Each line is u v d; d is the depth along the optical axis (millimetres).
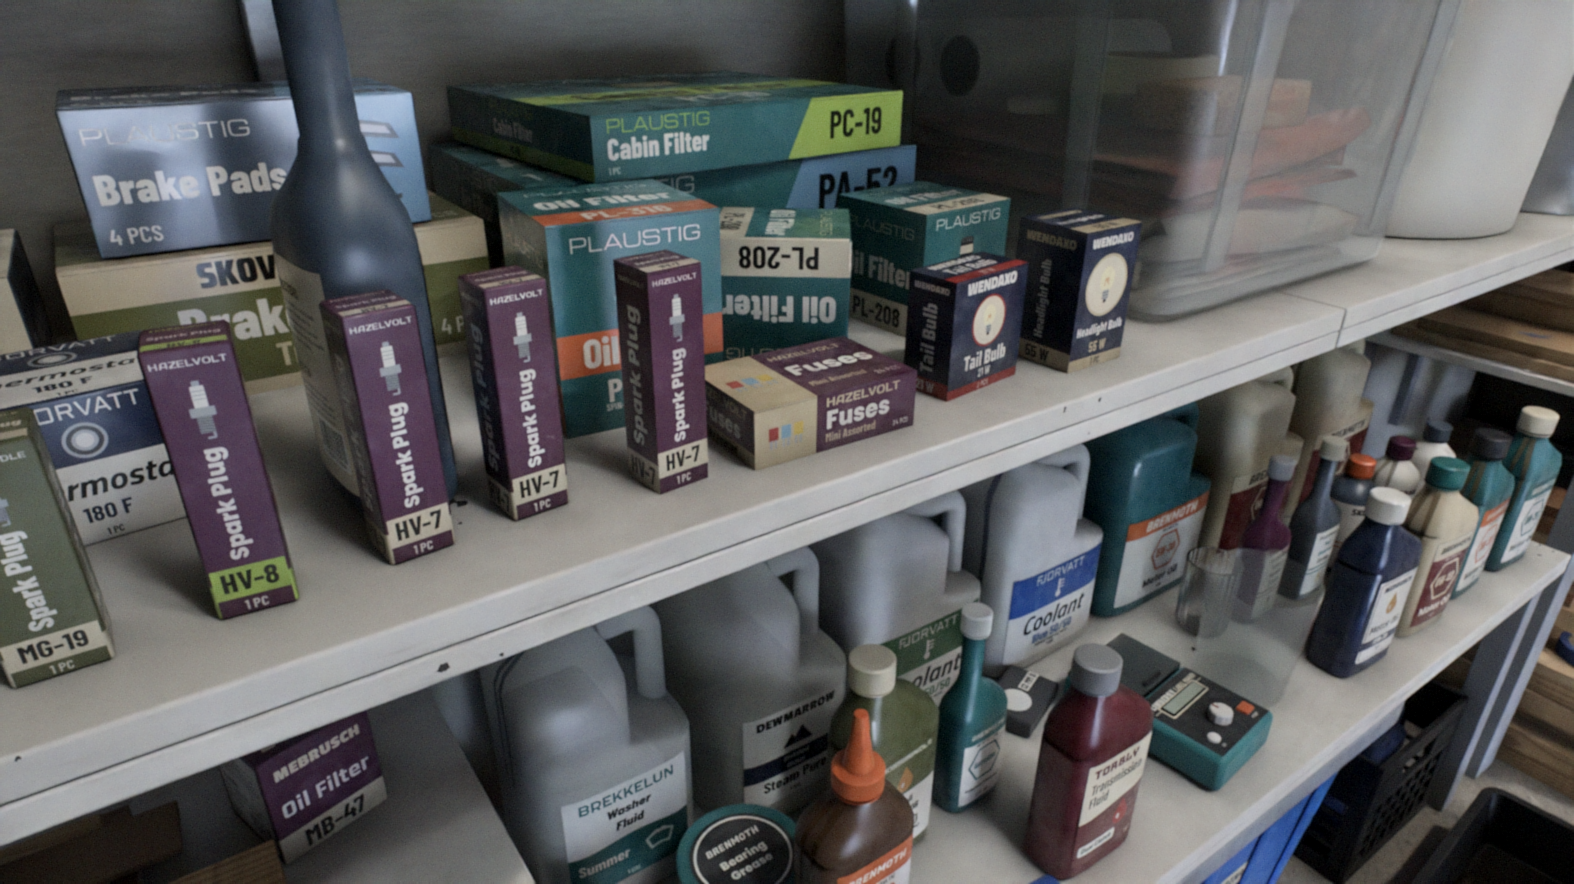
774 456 443
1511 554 1332
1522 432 1272
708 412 466
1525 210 960
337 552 375
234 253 488
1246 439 1262
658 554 387
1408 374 1935
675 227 453
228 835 684
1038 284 553
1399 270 760
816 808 715
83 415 361
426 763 748
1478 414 1590
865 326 627
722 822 830
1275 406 1274
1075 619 1167
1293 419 1415
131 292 468
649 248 451
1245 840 1038
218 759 311
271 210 368
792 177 628
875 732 798
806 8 847
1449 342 1533
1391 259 791
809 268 514
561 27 731
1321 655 1138
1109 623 1226
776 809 922
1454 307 1614
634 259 392
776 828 825
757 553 420
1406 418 2046
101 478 372
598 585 375
